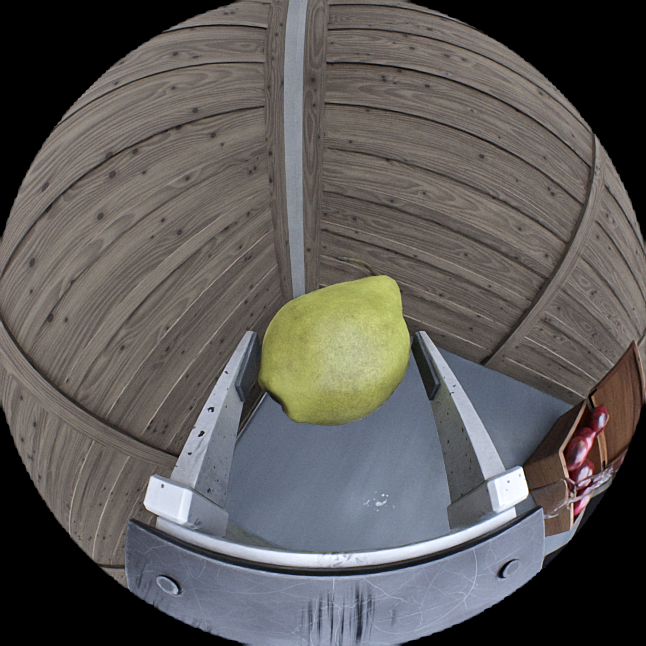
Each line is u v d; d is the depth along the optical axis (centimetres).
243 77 21.9
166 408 38.8
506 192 30.3
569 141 11.7
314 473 35.5
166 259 29.8
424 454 37.1
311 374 9.0
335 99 31.6
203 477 5.1
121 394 27.3
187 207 29.4
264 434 39.4
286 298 71.3
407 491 33.0
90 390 21.2
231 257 44.4
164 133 18.6
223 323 49.6
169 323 35.0
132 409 30.3
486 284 46.5
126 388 28.2
